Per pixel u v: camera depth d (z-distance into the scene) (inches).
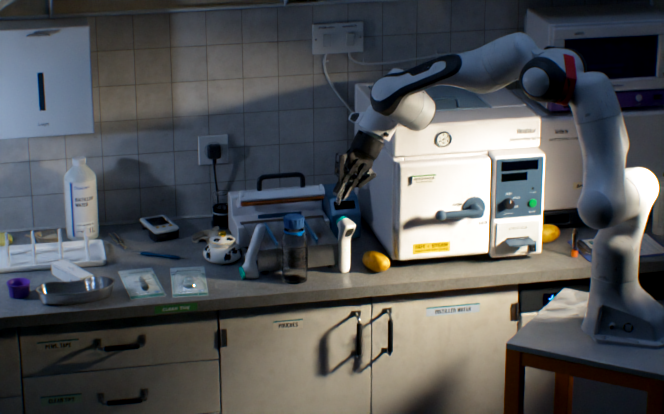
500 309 174.66
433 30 187.58
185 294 166.81
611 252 154.39
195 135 185.52
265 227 169.87
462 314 173.89
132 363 167.66
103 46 180.11
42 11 177.84
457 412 177.48
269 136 187.41
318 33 184.38
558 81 151.22
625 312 155.15
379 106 160.31
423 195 170.37
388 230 174.34
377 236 179.49
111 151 184.03
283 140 187.92
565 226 185.49
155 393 169.25
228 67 183.84
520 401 157.70
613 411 181.62
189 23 181.33
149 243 180.85
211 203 188.47
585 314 158.82
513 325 175.59
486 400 177.78
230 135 186.39
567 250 178.50
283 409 172.94
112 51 180.49
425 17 186.89
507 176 171.61
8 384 165.52
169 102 183.67
